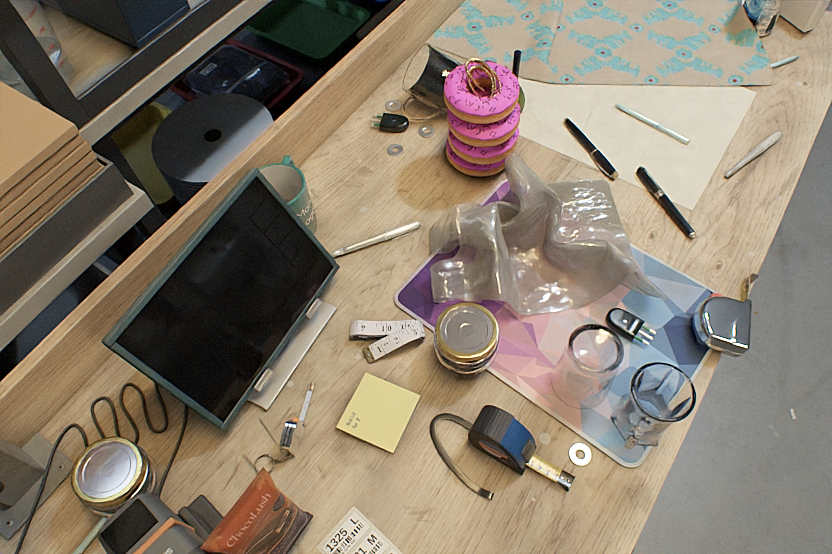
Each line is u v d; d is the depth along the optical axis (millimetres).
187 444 724
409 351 779
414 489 690
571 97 1011
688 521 1409
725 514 1414
